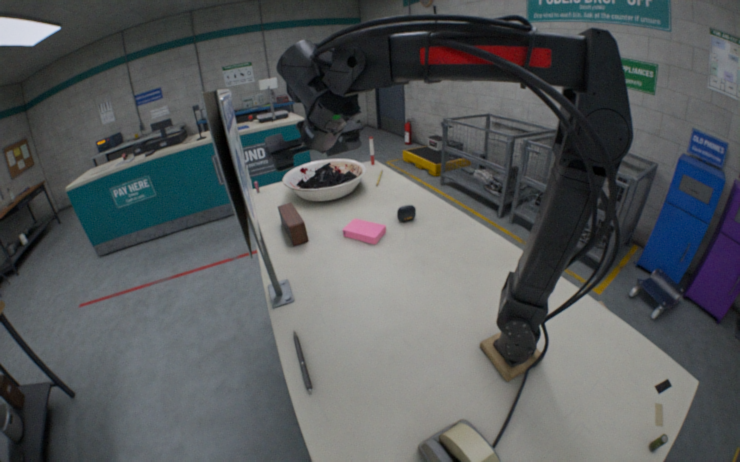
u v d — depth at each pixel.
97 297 1.709
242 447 0.916
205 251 2.287
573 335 0.413
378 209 0.886
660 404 0.242
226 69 4.566
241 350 1.394
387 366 0.416
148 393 1.076
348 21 5.149
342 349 0.450
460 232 0.739
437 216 0.822
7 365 0.779
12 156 2.253
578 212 0.236
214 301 1.738
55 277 1.906
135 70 3.701
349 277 0.614
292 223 0.711
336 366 0.421
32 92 2.522
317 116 0.326
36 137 2.942
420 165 3.629
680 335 1.030
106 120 3.775
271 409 1.096
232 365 1.303
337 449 0.301
